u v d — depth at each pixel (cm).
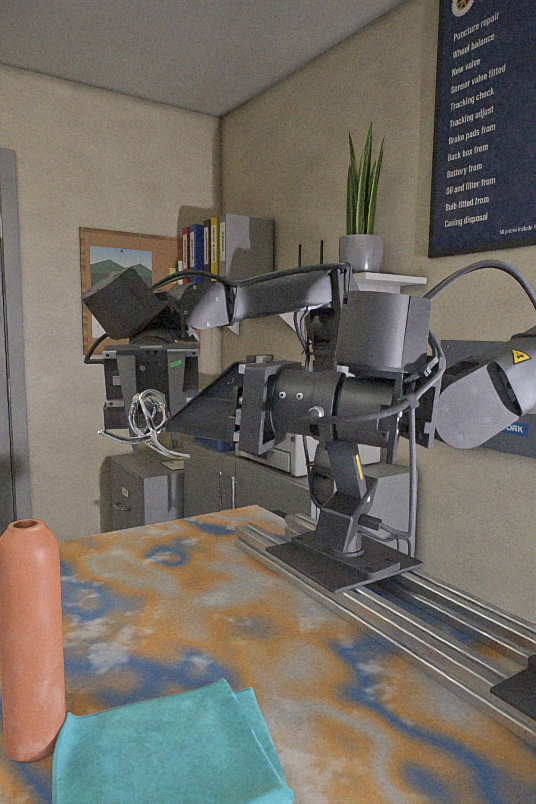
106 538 111.4
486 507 168.4
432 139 176.8
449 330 175.8
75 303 256.7
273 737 57.5
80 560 100.7
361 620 77.9
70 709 61.3
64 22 198.3
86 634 76.4
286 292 77.1
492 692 58.4
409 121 184.1
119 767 52.2
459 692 63.9
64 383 258.0
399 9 184.7
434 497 184.9
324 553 90.9
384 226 196.3
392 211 192.7
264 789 49.0
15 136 235.7
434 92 175.1
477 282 166.3
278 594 88.6
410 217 186.2
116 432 274.2
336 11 189.5
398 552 94.2
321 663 70.4
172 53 219.7
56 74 239.0
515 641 70.8
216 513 127.4
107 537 112.0
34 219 243.3
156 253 274.1
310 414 42.6
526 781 52.2
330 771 53.1
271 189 252.8
